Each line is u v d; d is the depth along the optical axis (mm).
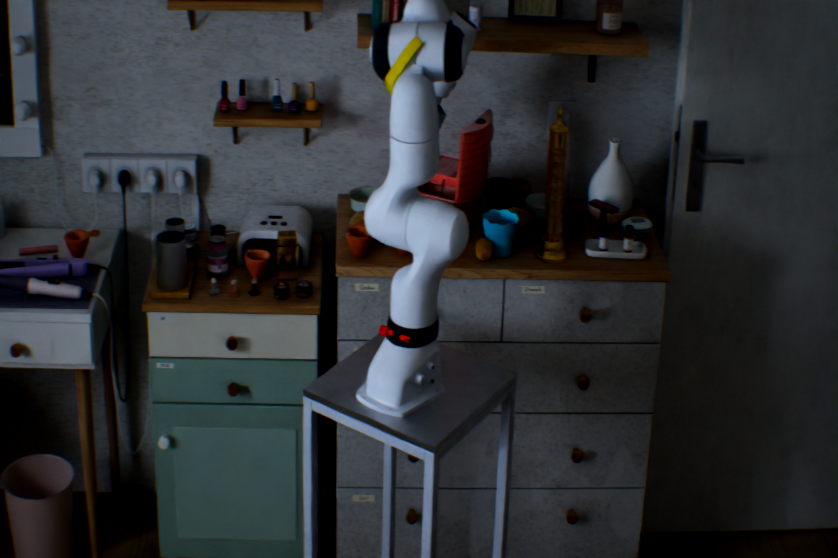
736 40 3638
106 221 3929
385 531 3647
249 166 3895
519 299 3583
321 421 4185
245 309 3550
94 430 4160
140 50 3762
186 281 3593
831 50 3658
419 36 2961
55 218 3918
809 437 4074
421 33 2963
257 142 3872
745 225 3825
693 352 3954
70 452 4183
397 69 2960
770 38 3640
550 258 3583
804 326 3944
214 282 3577
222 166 3891
